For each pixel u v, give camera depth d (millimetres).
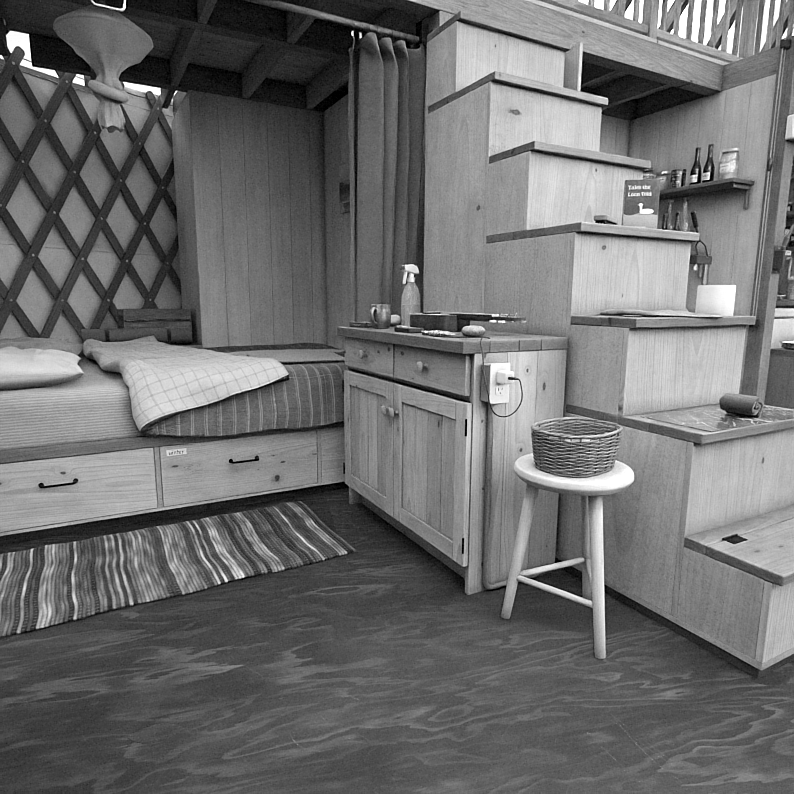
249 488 2476
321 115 3761
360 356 2197
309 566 1944
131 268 3945
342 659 1444
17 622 1581
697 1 3985
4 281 3304
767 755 1148
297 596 1748
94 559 1972
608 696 1316
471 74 2265
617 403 1670
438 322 2060
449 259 2369
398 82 2508
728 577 1414
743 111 3244
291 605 1696
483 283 2182
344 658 1448
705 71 3257
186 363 2474
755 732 1209
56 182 3516
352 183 2516
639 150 3855
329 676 1379
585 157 1999
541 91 2154
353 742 1175
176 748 1156
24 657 1444
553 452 1435
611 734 1201
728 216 3365
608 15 2956
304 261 3856
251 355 3027
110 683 1349
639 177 2169
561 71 2472
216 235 3562
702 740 1186
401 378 1986
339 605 1698
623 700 1303
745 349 3338
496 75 2035
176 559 1976
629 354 1632
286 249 3785
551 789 1065
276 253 3758
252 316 3745
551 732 1205
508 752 1151
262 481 2499
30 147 3333
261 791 1057
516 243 2000
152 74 3257
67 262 3613
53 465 2104
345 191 3508
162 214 4112
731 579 1407
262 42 2742
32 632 1552
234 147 3534
